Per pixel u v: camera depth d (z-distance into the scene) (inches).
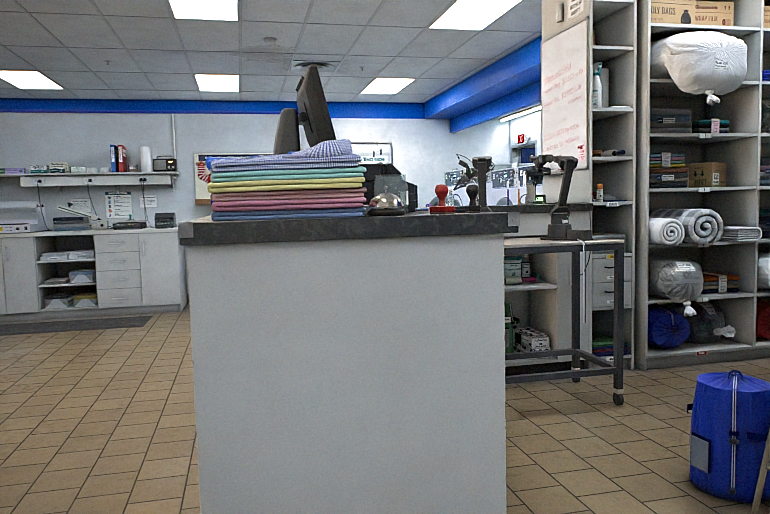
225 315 49.69
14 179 268.88
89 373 166.50
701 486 90.82
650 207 172.91
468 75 341.80
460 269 53.85
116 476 101.38
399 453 53.89
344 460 52.83
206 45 264.83
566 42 156.12
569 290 148.79
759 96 155.90
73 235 275.13
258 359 50.55
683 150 173.86
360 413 52.83
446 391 54.43
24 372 169.32
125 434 120.34
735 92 163.24
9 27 232.01
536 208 144.56
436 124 433.42
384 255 52.24
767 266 159.34
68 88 348.93
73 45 259.34
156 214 268.39
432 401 54.21
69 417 131.17
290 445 51.69
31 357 186.75
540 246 122.63
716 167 160.60
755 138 157.58
